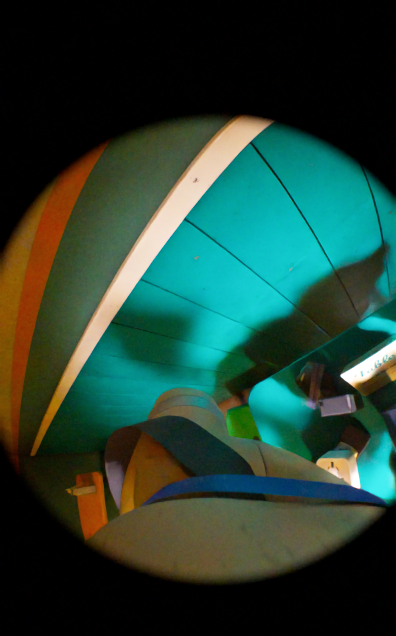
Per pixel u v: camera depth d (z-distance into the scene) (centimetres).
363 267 56.4
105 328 48.9
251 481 7.6
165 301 48.0
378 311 34.4
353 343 36.7
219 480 7.8
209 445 11.9
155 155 24.4
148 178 26.8
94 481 113.3
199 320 57.8
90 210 28.0
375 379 29.4
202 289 47.9
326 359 39.7
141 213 31.0
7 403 69.2
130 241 34.5
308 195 34.0
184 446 11.1
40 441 117.0
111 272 38.6
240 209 33.8
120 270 37.4
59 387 66.4
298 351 101.2
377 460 30.4
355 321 89.1
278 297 58.6
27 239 27.7
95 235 31.6
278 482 7.5
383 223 42.9
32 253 29.9
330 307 71.8
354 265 54.6
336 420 36.4
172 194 28.4
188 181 27.2
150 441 12.1
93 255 34.4
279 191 32.4
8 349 46.4
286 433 42.5
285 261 47.2
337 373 37.8
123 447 15.2
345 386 36.4
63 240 30.3
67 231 29.4
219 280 47.0
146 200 29.5
